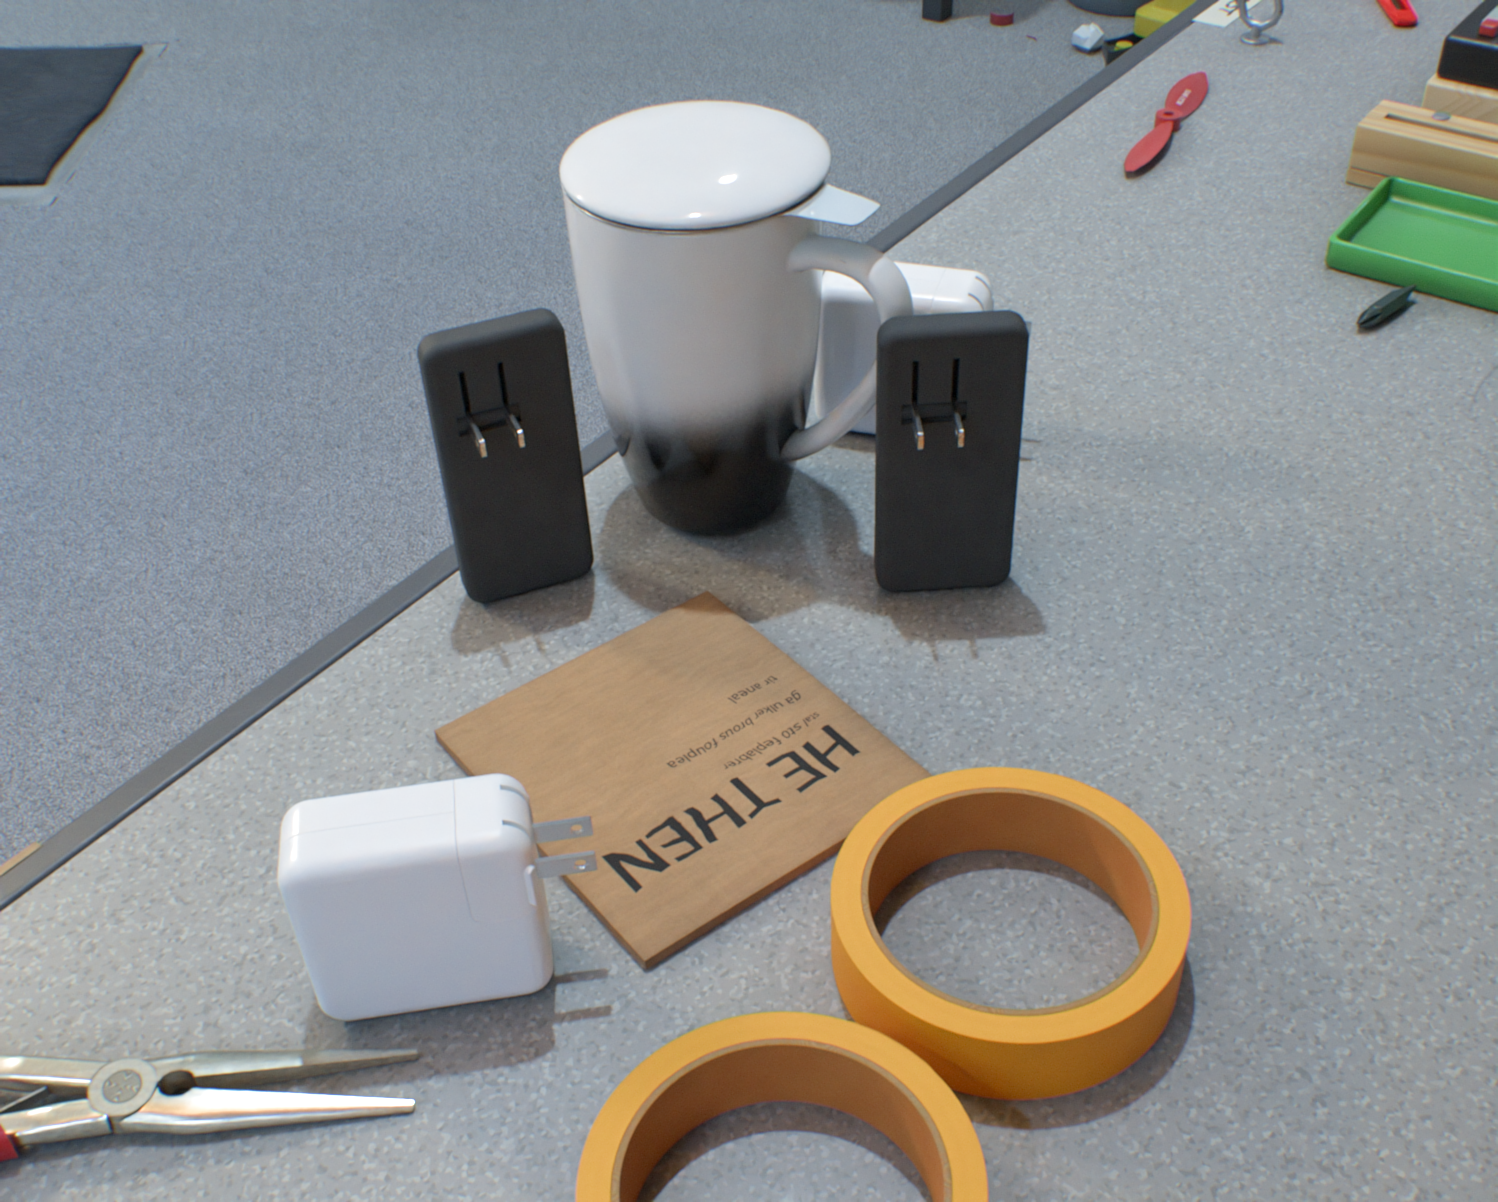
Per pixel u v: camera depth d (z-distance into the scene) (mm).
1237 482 636
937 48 2851
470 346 533
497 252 2381
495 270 2342
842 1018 461
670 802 518
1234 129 860
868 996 444
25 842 1565
